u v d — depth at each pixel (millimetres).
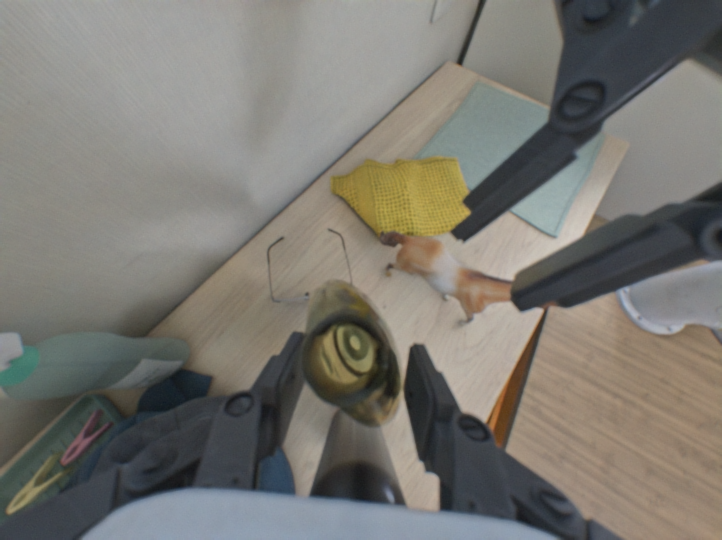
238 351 354
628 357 429
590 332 444
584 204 455
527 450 377
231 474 53
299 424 321
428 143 505
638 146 568
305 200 455
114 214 238
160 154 238
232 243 403
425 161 474
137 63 187
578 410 398
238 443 60
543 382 413
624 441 382
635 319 445
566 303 73
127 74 187
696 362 426
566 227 436
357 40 350
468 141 509
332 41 317
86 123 185
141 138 218
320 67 327
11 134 161
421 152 495
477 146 504
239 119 281
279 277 397
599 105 56
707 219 51
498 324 371
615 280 65
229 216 361
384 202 419
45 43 150
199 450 62
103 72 176
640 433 386
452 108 552
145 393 317
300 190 466
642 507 352
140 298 324
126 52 179
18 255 200
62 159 187
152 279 321
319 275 399
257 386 86
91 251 242
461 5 522
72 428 314
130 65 185
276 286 392
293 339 106
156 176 247
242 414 70
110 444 230
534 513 56
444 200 441
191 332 364
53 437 306
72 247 227
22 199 183
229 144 290
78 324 278
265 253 414
